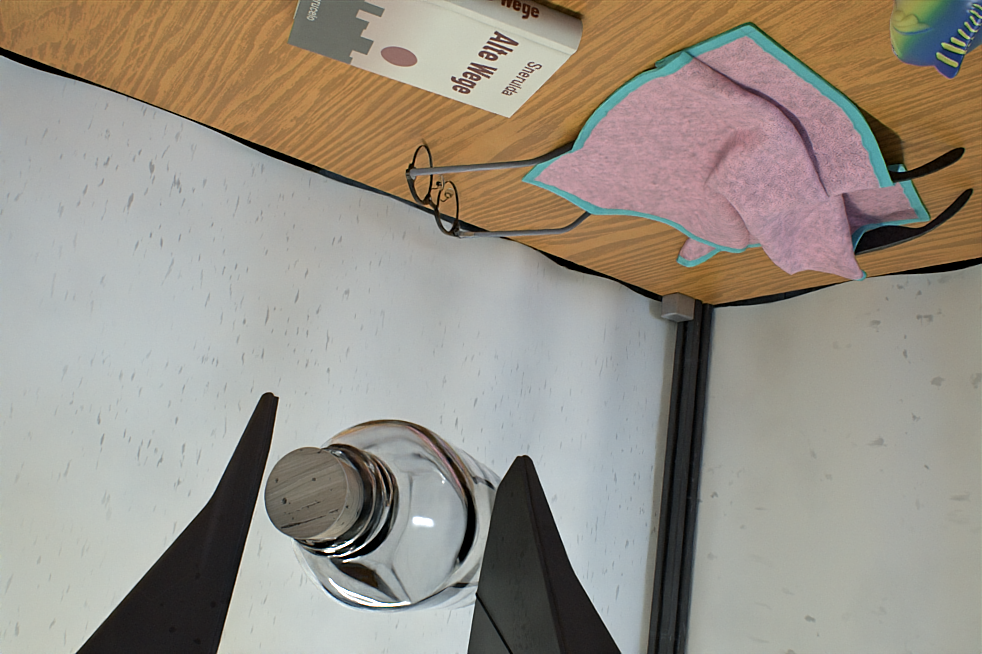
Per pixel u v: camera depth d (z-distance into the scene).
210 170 0.722
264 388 0.732
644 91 0.558
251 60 0.598
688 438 0.955
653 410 0.995
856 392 0.821
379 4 0.474
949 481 0.742
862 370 0.821
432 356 0.834
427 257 0.841
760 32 0.478
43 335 0.631
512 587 0.158
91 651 0.105
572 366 0.934
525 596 0.152
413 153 0.712
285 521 0.136
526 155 0.684
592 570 0.906
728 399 0.972
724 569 0.915
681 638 0.909
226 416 0.712
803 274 0.861
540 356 0.911
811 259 0.702
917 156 0.593
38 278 0.634
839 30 0.469
